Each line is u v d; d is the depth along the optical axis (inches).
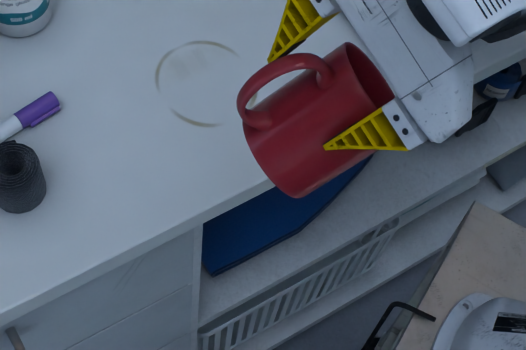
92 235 30.49
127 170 31.95
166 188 31.63
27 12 33.65
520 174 66.04
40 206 30.98
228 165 32.28
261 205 48.33
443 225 64.36
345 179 49.60
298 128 22.60
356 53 23.93
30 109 32.32
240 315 51.53
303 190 23.83
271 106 23.30
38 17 34.32
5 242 30.17
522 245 41.17
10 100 33.33
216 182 31.87
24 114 32.20
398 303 39.35
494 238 41.30
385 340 56.15
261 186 32.39
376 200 49.53
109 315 36.34
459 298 39.56
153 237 30.69
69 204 31.09
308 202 48.65
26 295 29.18
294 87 23.01
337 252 62.62
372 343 62.06
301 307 59.52
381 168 50.68
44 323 33.14
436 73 18.56
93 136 32.65
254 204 48.36
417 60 18.73
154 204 31.26
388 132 20.62
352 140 21.63
